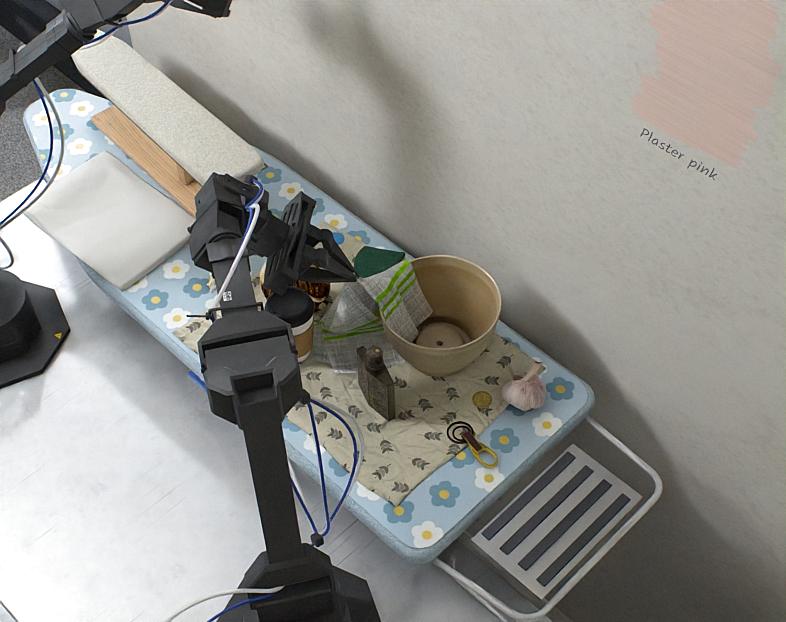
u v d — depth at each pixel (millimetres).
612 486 1533
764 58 1137
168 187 1841
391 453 1543
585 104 1360
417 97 1596
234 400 1199
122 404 1722
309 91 1793
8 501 1623
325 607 1411
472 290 1632
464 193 1646
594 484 1536
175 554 1568
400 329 1600
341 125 1782
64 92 2007
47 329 1800
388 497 1502
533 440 1554
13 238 1932
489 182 1587
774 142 1188
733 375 1445
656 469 1692
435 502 1498
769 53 1129
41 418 1709
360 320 1606
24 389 1742
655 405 1602
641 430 1662
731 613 1768
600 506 1515
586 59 1317
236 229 1419
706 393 1505
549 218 1535
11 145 3218
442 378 1618
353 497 1505
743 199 1264
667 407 1585
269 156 1903
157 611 1518
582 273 1552
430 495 1505
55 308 1826
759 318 1353
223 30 1879
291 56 1773
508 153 1520
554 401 1592
